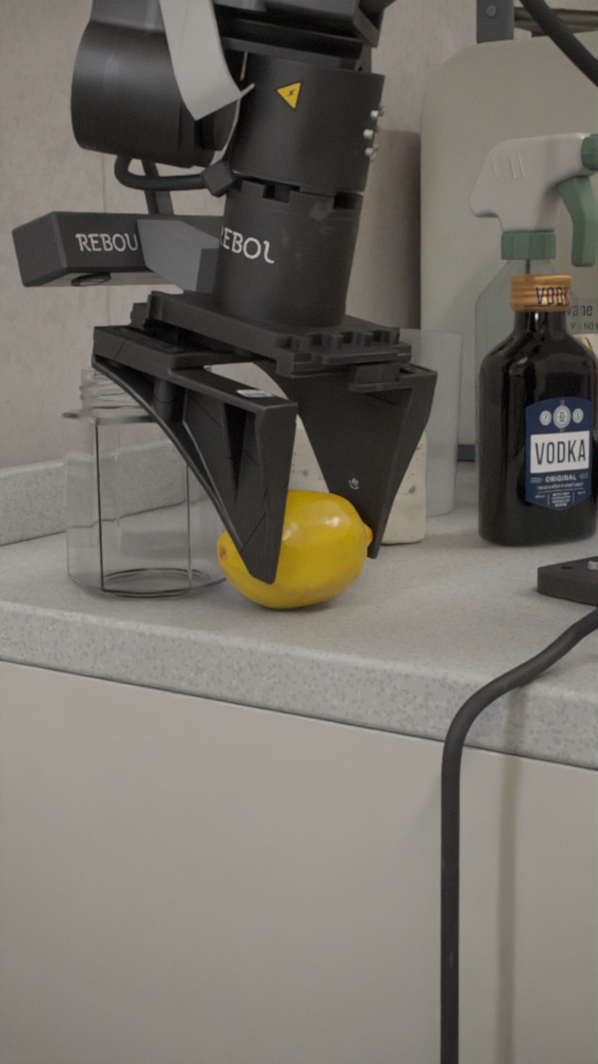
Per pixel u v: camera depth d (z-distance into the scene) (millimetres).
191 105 614
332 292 639
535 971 566
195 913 657
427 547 809
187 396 643
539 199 958
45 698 688
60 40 854
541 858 557
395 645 606
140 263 685
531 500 798
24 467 841
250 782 628
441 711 570
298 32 625
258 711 621
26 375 854
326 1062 628
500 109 1082
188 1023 669
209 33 604
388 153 1146
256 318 634
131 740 662
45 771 695
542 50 1057
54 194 860
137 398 643
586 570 690
